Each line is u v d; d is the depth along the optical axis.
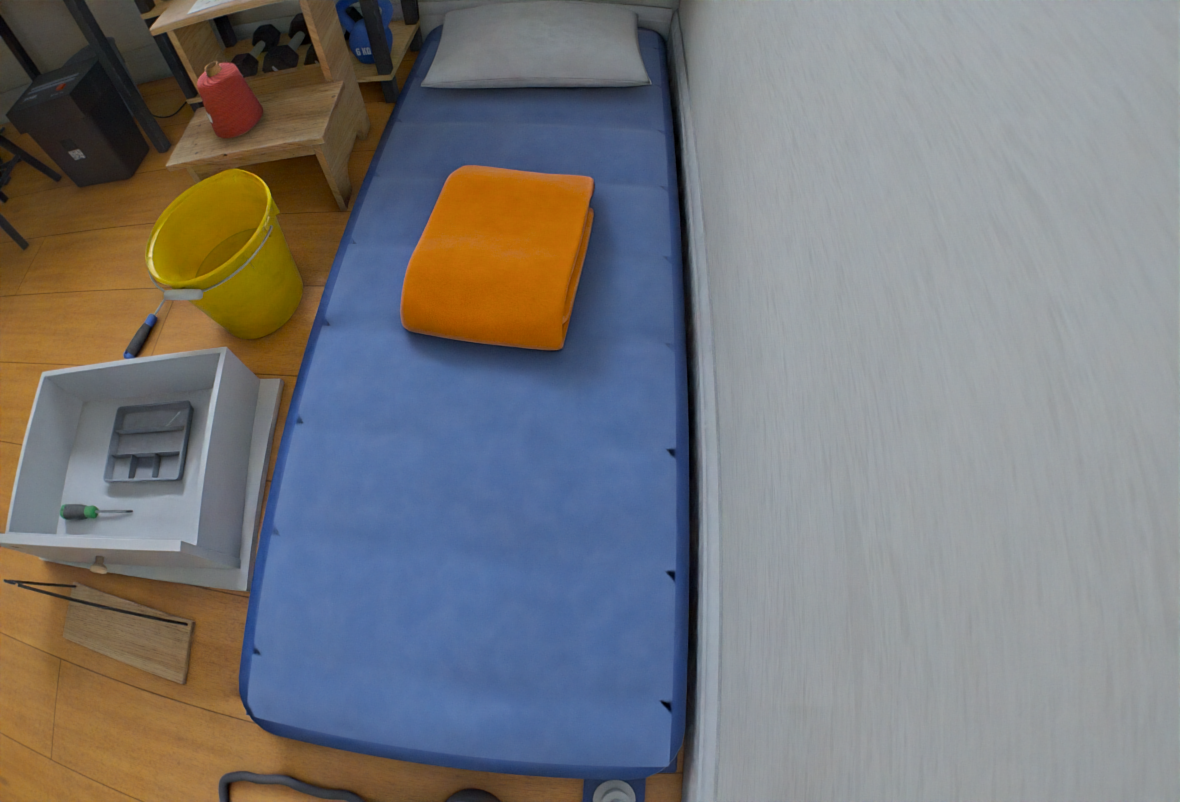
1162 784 0.109
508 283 0.891
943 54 0.275
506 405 0.913
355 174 1.263
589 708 0.736
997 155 0.240
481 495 0.851
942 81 0.281
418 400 0.913
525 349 0.957
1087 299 0.185
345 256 1.041
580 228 0.962
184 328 1.077
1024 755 0.186
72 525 0.861
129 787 0.693
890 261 0.368
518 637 0.769
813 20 0.477
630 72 1.180
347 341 0.960
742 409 0.743
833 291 0.468
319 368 0.934
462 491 0.854
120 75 1.048
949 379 0.296
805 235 0.535
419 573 0.806
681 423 0.921
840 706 0.380
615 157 1.156
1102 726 0.146
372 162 1.153
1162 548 0.138
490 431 0.902
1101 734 0.146
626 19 1.251
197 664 0.805
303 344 1.066
